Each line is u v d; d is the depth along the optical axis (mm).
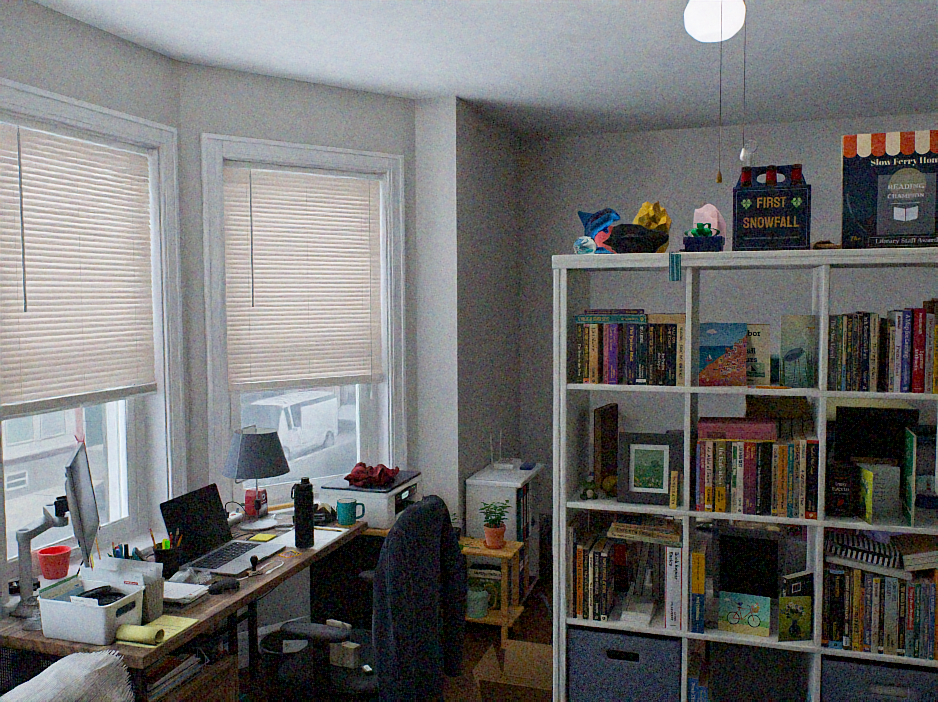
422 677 2779
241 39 3281
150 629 2303
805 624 2335
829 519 2278
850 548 2272
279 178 3920
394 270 4252
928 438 4548
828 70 3785
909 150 2229
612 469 2732
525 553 4513
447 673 3060
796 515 2292
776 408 2527
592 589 2485
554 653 2521
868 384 2219
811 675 2387
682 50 3461
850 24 3137
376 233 4251
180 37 3251
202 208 3660
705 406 5167
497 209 4968
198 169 3650
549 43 3355
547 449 5499
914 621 2217
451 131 4249
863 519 2266
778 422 2494
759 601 2391
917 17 3061
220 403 3744
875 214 2245
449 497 4380
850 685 2270
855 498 2319
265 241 3888
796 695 2587
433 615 2828
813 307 2534
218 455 3751
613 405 2724
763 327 2344
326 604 3704
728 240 5063
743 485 2332
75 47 3028
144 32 3187
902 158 2233
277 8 2929
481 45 3377
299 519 3168
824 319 2230
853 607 2262
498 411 5056
